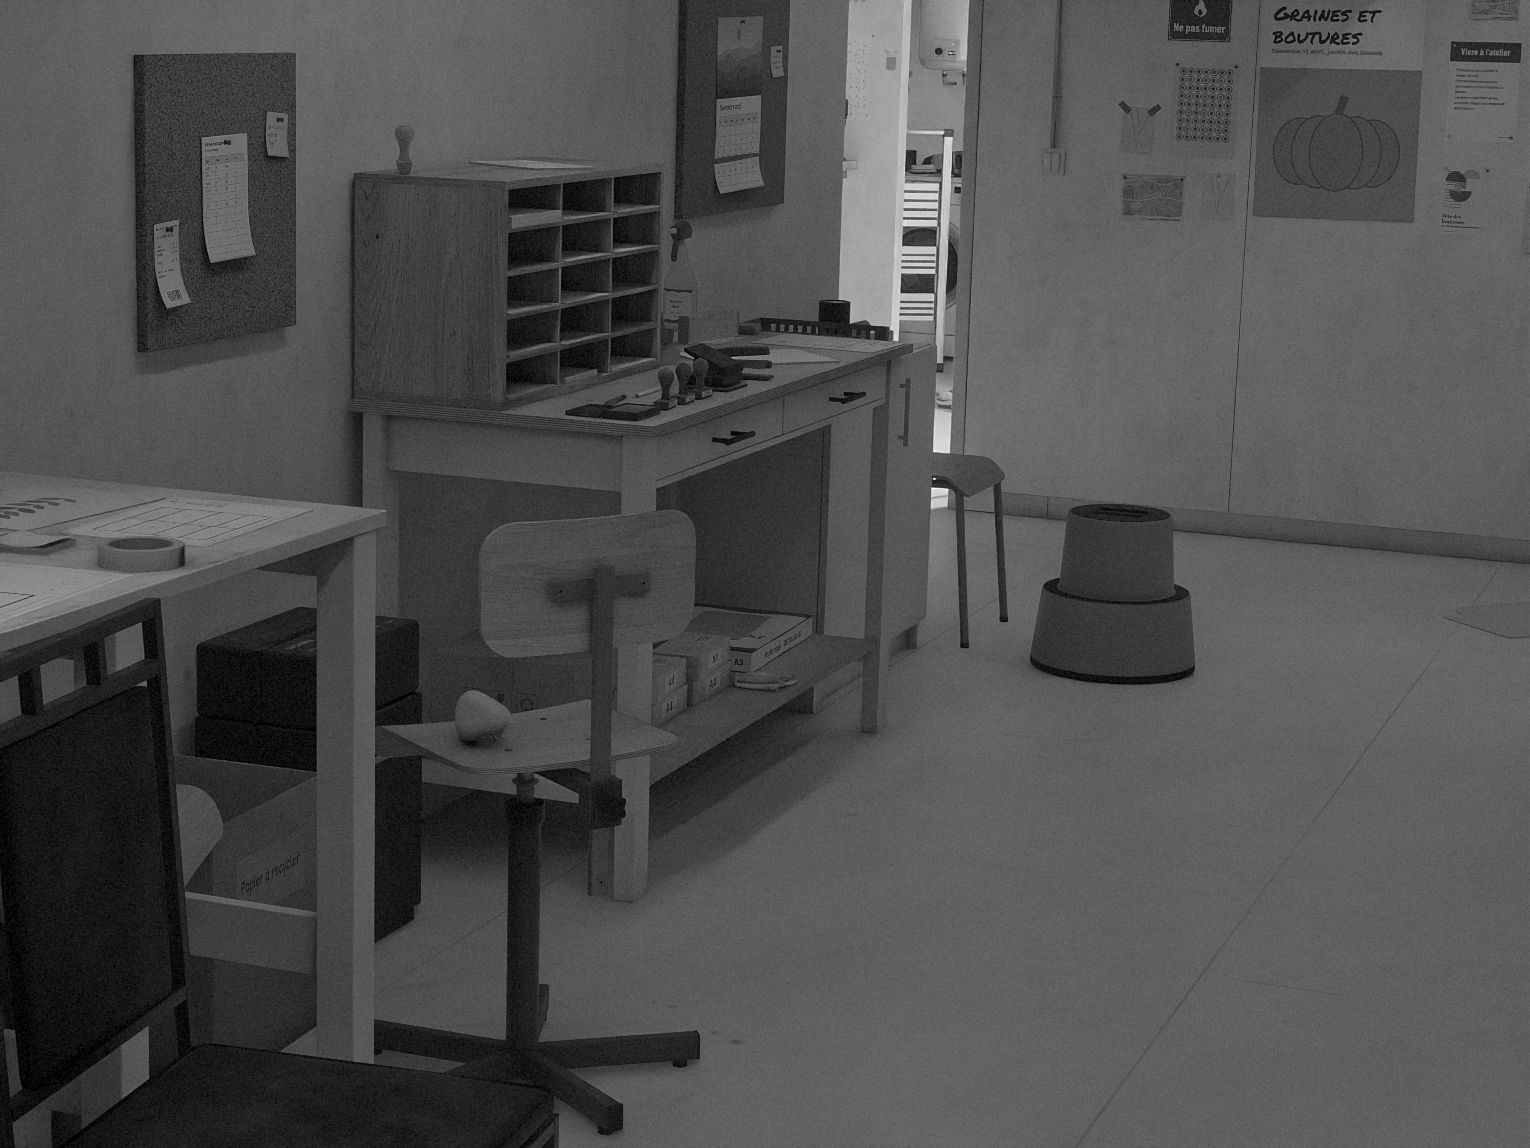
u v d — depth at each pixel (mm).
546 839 5776
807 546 6780
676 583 4281
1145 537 7255
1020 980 5031
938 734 6695
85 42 4529
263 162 5020
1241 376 9224
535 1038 4490
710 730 5788
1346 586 8564
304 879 4614
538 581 4137
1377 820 6096
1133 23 9153
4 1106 2930
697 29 6783
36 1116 4300
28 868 2957
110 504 3923
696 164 6858
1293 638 7834
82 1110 3507
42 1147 4188
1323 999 4982
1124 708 6997
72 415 4595
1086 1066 4634
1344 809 6172
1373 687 7295
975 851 5785
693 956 5103
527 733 4417
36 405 4501
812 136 7646
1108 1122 4405
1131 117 9206
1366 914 5459
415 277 5338
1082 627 7256
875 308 12105
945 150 12964
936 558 8798
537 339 5543
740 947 5159
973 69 9360
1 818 2927
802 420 6027
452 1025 4729
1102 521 7256
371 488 5436
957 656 7495
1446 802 6251
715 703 6009
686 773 6295
